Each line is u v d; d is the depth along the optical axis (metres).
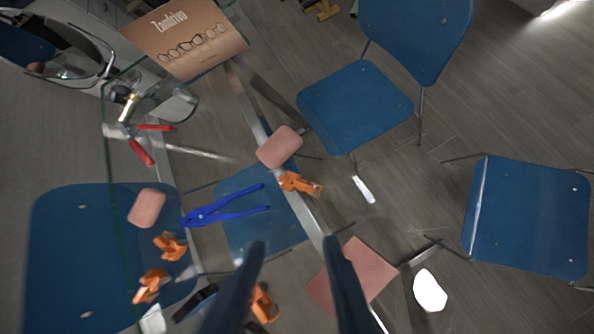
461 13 0.301
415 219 0.952
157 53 0.362
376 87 0.682
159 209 0.329
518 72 1.093
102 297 0.300
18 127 0.680
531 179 0.525
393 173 1.031
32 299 0.244
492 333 0.763
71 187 0.335
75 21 0.954
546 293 0.775
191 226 0.306
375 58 1.258
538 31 1.156
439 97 1.116
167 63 0.382
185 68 0.404
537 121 0.997
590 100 0.985
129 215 0.314
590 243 0.802
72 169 0.767
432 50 0.401
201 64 0.411
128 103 0.392
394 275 0.249
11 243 0.517
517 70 1.098
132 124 0.381
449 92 1.117
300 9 1.525
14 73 0.758
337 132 0.647
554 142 0.953
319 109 0.684
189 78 0.423
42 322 0.239
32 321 0.233
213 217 0.305
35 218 0.284
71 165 0.772
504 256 0.477
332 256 0.108
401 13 0.421
